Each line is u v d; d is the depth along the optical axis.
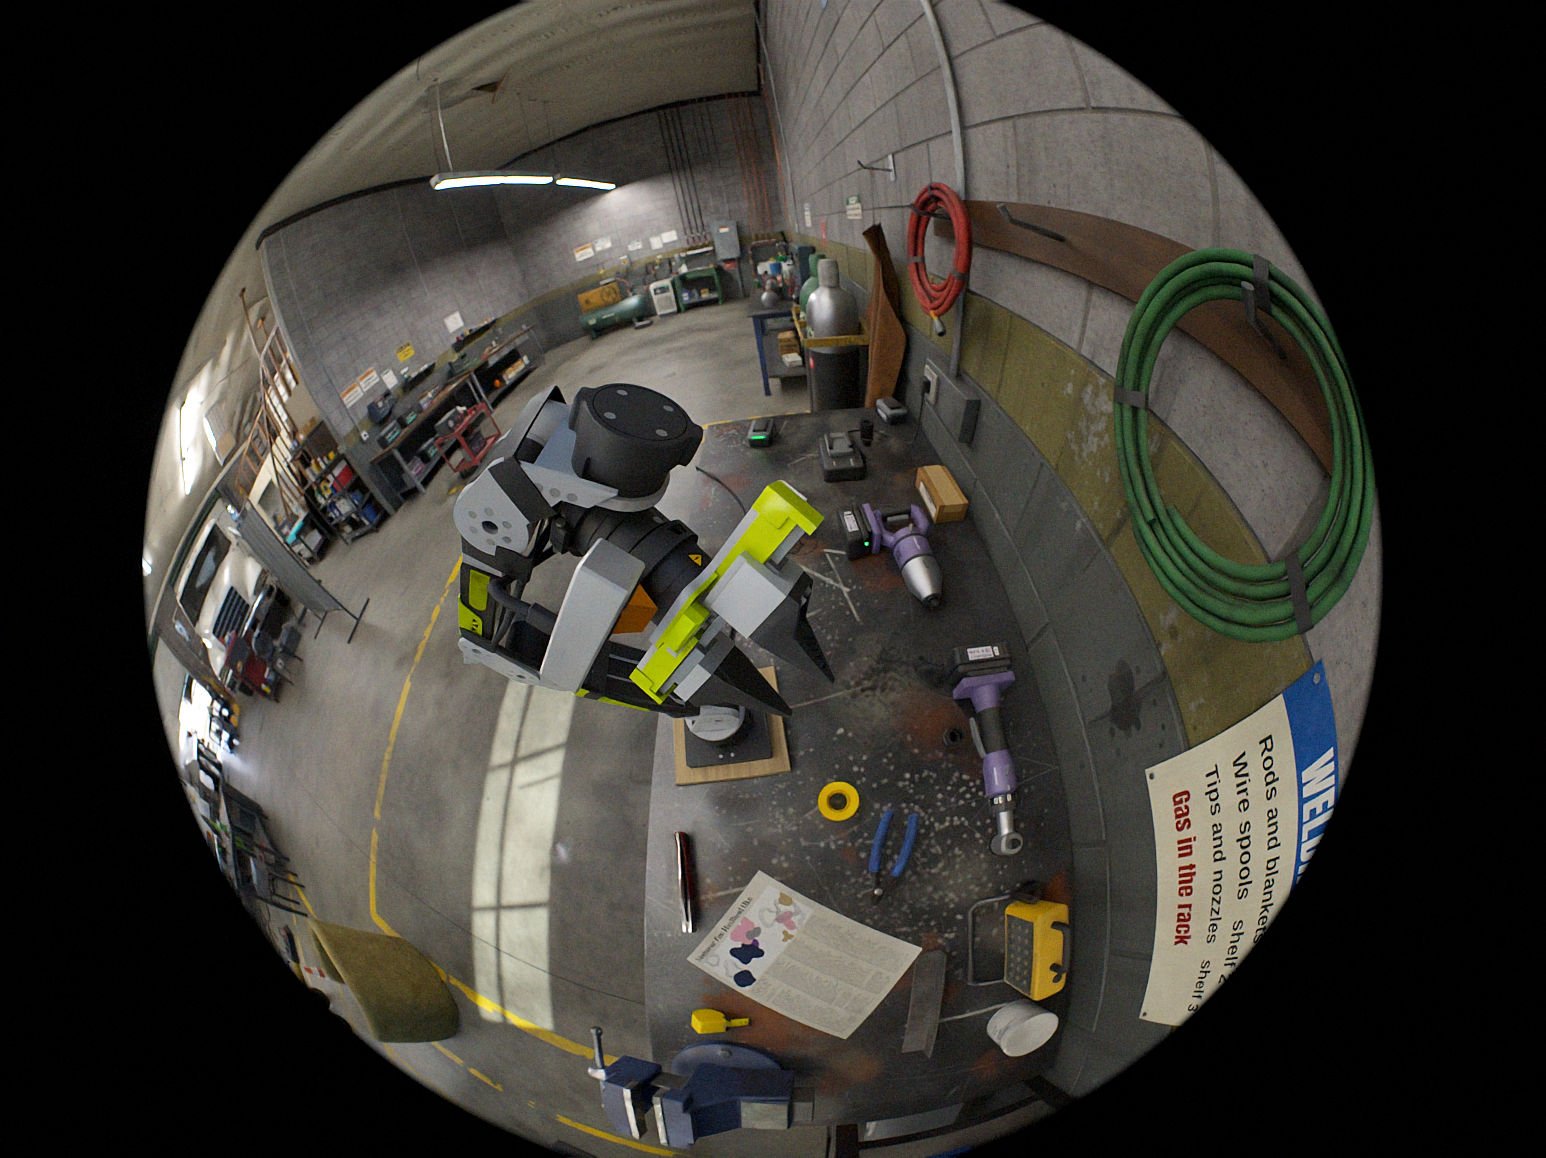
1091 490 0.403
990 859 0.407
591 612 0.154
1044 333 0.416
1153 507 0.230
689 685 0.241
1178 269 0.097
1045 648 0.556
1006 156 0.257
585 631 0.160
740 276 6.238
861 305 1.541
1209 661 0.191
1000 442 0.653
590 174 4.043
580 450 0.177
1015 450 0.601
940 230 0.568
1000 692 0.575
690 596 0.202
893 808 0.500
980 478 0.775
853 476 0.972
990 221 0.389
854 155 0.868
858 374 1.654
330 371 2.018
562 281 5.914
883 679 0.643
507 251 4.886
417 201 2.082
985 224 0.408
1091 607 0.424
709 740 0.529
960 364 0.746
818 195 1.752
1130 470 0.246
